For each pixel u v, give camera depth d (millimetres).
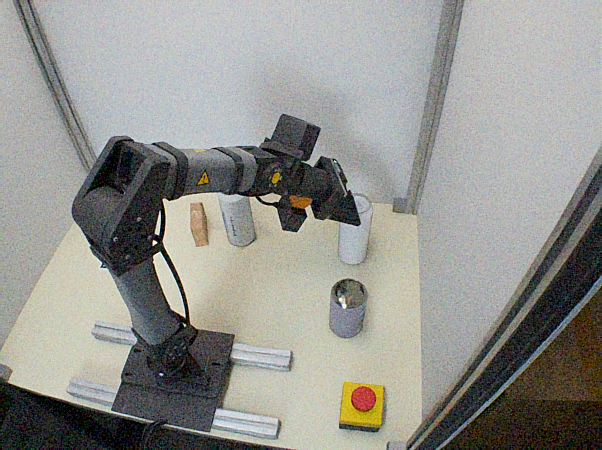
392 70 775
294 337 810
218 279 908
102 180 478
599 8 234
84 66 860
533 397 643
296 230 785
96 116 965
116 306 867
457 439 873
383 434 678
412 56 747
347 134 905
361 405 640
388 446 641
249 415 681
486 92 500
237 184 578
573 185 273
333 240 970
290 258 940
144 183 427
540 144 334
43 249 929
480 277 474
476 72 549
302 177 711
